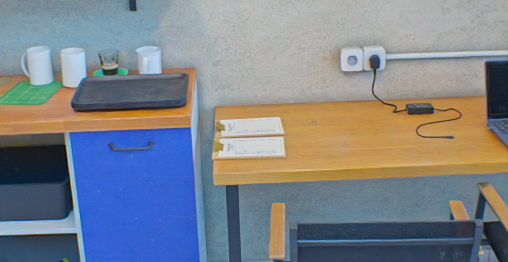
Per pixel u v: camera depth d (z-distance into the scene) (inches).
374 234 79.57
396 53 118.84
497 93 109.76
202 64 118.72
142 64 114.11
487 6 116.56
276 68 119.23
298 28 117.12
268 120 114.08
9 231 108.44
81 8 115.22
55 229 108.48
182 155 103.63
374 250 80.79
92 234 107.46
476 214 104.62
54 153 119.47
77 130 100.97
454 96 121.51
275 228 93.53
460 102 119.07
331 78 120.00
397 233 79.41
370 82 120.37
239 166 100.89
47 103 106.46
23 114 102.95
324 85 120.37
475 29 117.78
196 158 111.11
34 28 116.09
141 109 103.16
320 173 99.47
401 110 115.67
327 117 115.22
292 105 120.14
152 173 104.44
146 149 101.45
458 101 119.48
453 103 118.77
